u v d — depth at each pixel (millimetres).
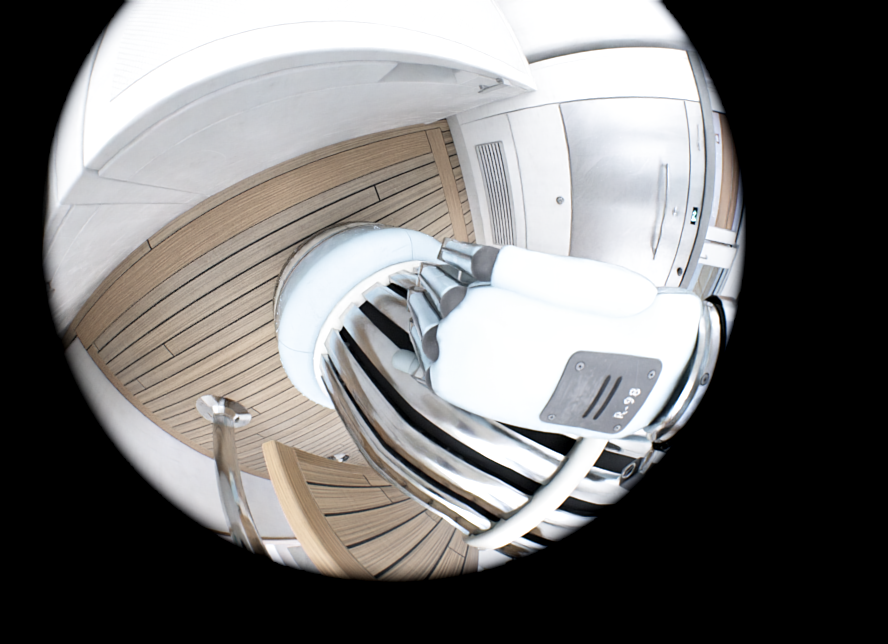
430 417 110
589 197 374
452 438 103
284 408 442
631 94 148
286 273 360
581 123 309
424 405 119
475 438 86
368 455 116
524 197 560
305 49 81
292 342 251
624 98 172
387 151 572
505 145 531
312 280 276
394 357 127
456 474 67
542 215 530
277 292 357
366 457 122
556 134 383
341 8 82
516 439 73
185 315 288
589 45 169
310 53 85
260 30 60
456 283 90
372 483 165
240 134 147
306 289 270
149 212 133
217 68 55
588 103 264
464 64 165
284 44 72
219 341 342
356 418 147
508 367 51
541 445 61
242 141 165
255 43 62
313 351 262
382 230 352
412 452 94
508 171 564
